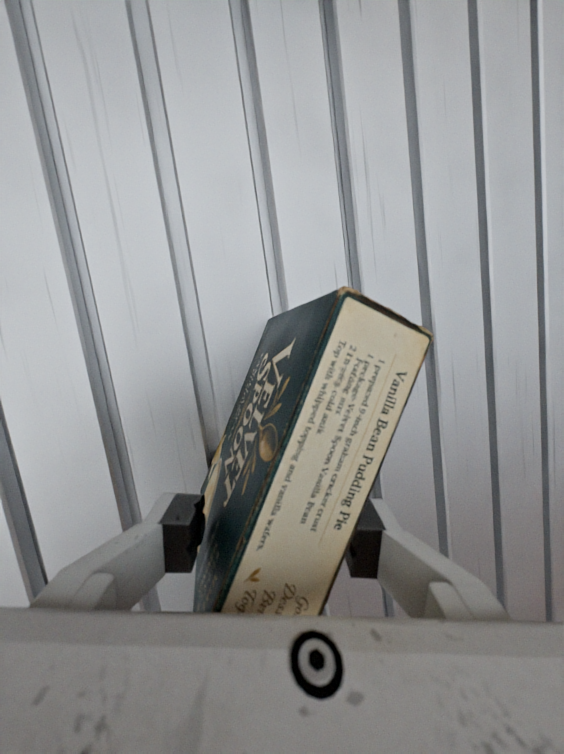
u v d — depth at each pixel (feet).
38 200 0.416
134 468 0.479
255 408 0.325
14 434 0.435
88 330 0.469
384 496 0.601
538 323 0.681
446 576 0.210
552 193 0.633
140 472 0.482
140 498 0.486
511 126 0.593
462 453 0.638
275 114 0.482
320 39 0.488
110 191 0.436
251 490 0.244
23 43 0.412
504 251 0.616
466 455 0.641
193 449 0.499
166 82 0.441
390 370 0.245
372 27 0.507
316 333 0.240
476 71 0.577
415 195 0.583
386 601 0.666
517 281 0.631
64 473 0.455
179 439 0.492
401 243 0.558
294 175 0.498
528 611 0.732
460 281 0.597
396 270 0.560
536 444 0.688
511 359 0.647
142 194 0.446
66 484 0.457
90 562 0.215
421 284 0.607
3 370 0.424
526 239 0.627
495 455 0.675
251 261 0.494
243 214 0.484
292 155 0.494
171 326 0.473
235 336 0.499
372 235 0.542
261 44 0.467
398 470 0.602
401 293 0.567
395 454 0.597
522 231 0.623
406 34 0.541
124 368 0.462
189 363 0.485
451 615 0.182
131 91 0.431
